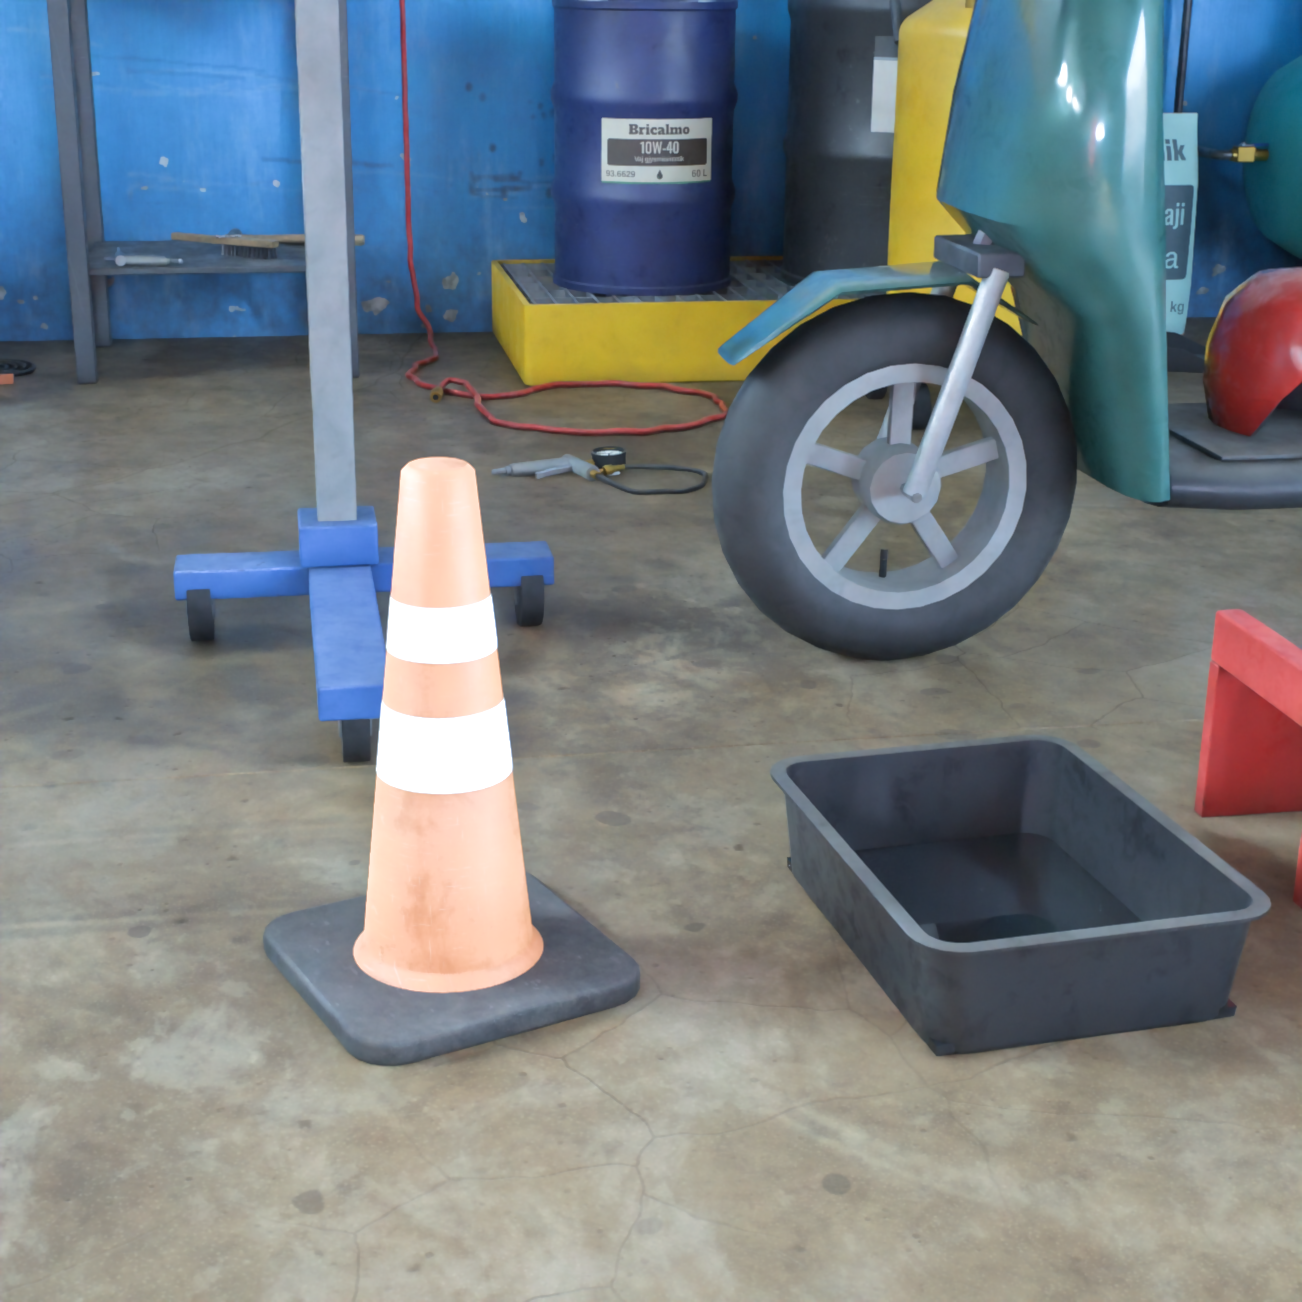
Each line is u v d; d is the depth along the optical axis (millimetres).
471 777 1678
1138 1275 1385
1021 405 2470
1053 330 2502
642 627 2708
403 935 1711
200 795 2153
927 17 3710
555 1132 1545
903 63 3777
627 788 2184
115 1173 1486
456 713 1662
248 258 4285
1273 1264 1398
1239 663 2023
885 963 1733
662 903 1920
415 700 1661
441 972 1710
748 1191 1474
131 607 2765
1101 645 2658
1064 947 1637
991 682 2517
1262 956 1831
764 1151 1523
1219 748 2102
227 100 4542
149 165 4557
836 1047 1670
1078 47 2218
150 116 4524
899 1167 1505
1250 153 4676
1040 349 2580
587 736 2328
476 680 1666
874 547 3088
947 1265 1393
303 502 3302
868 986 1769
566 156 4318
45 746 2280
